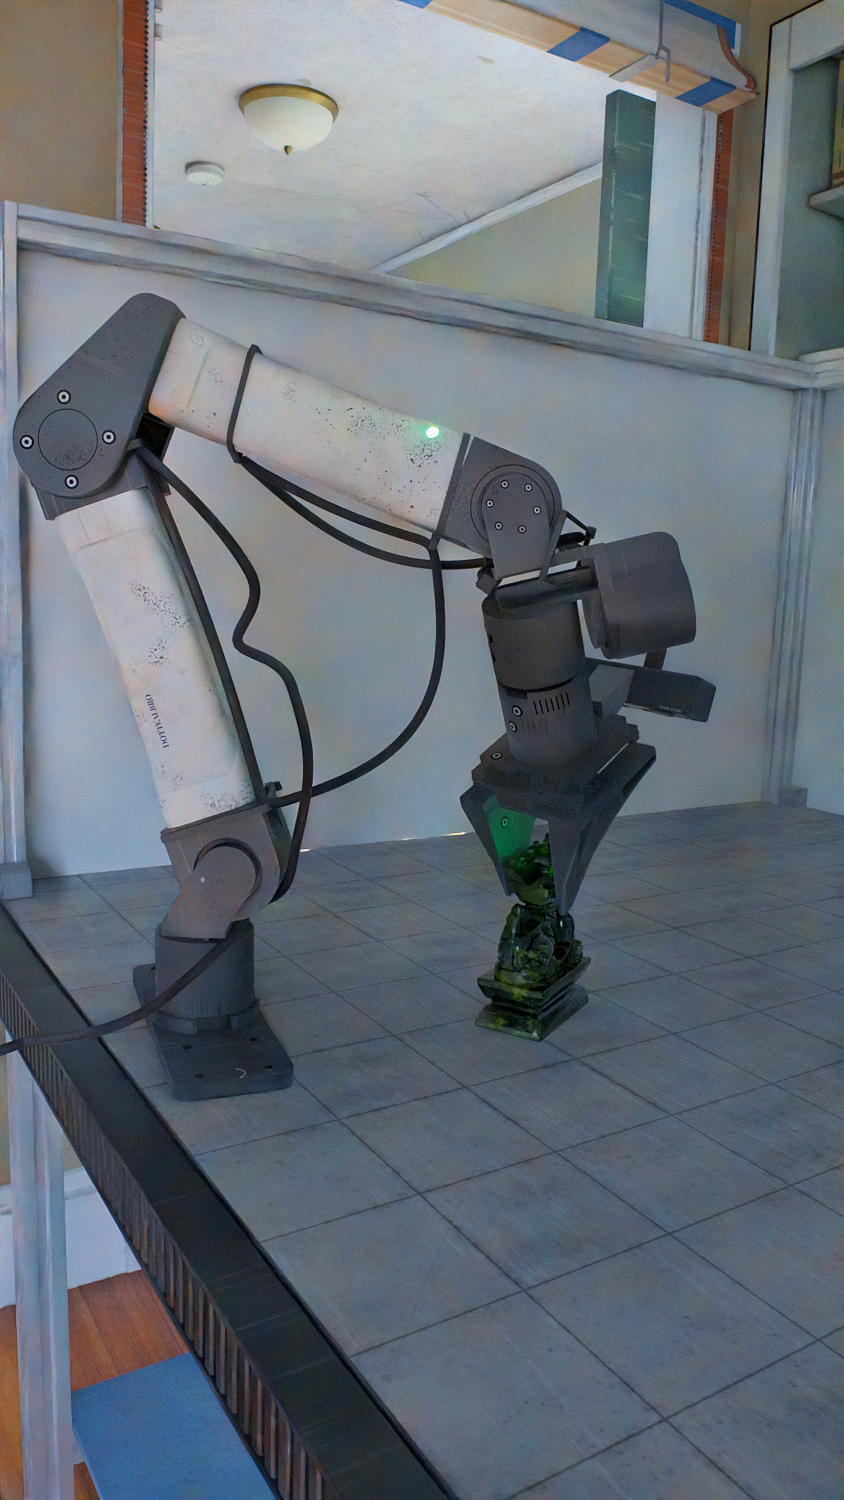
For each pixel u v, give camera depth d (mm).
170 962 671
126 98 1412
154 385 611
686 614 638
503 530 618
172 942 668
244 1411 422
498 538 619
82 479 607
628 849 1233
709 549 1425
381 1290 448
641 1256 477
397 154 3623
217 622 1085
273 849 653
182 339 607
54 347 964
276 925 919
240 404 620
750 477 1444
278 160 3710
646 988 803
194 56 2965
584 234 3717
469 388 1196
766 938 930
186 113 3344
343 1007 748
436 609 689
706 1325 433
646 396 1330
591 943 902
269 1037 669
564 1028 725
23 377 955
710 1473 358
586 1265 470
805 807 1514
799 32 1876
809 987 816
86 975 788
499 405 1220
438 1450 365
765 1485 353
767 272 1970
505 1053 683
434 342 1165
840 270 2081
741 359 1370
